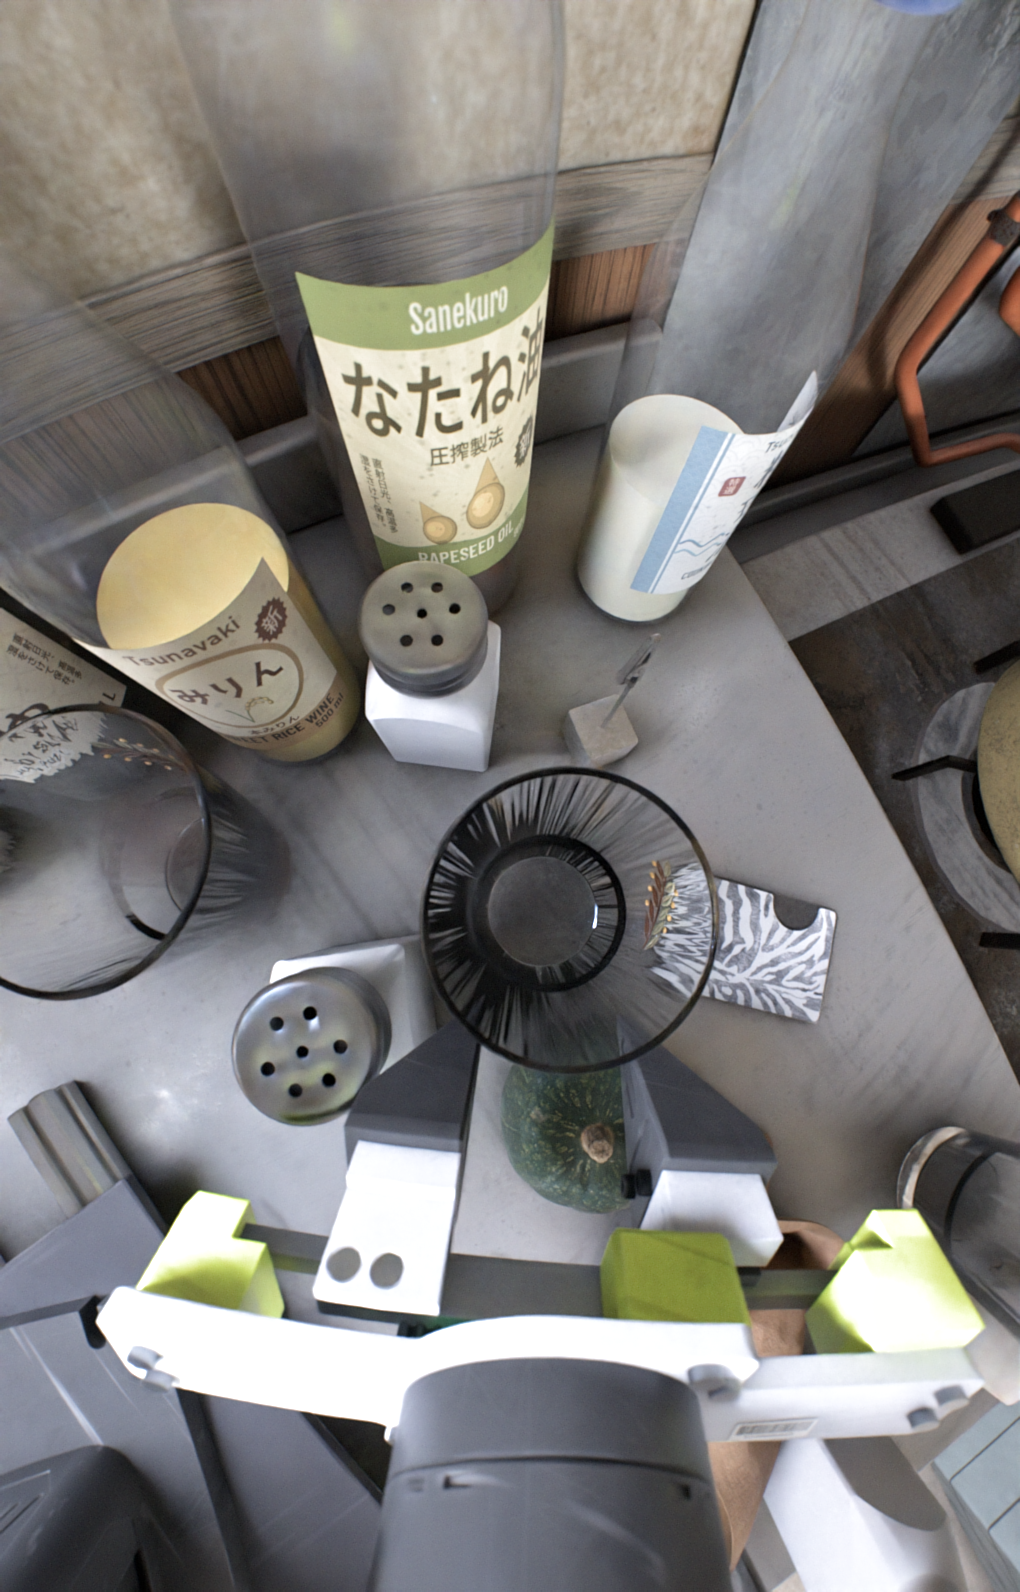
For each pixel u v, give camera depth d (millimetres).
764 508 464
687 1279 79
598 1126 170
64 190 114
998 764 244
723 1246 84
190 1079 205
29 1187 191
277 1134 205
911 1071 230
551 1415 61
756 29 140
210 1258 88
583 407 260
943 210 238
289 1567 152
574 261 200
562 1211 208
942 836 297
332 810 230
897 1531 137
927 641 324
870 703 312
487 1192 207
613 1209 170
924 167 206
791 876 242
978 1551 821
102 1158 189
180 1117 202
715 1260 82
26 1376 150
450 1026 146
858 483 500
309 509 242
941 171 211
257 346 179
